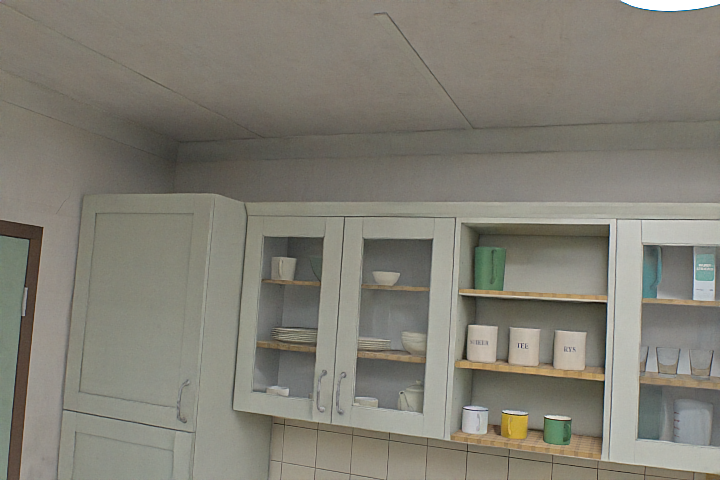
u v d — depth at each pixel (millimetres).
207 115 2455
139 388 2259
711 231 1829
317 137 2657
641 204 1888
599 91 1914
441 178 2502
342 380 2208
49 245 2332
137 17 1601
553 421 1994
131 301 2315
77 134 2442
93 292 2389
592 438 2122
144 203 2334
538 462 2240
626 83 1831
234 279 2365
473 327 2129
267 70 1930
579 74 1792
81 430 2329
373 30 1600
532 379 2258
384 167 2598
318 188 2700
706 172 2147
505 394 2287
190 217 2258
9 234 2163
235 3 1496
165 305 2256
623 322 1892
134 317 2302
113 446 2274
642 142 2228
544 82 1875
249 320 2374
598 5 1384
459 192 2469
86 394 2338
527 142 2380
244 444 2450
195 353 2176
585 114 2141
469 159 2469
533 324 2279
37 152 2270
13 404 2191
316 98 2170
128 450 2247
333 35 1646
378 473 2455
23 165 2216
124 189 2689
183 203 2266
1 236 2137
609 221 1939
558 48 1628
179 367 2204
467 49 1678
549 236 2293
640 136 2225
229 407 2350
